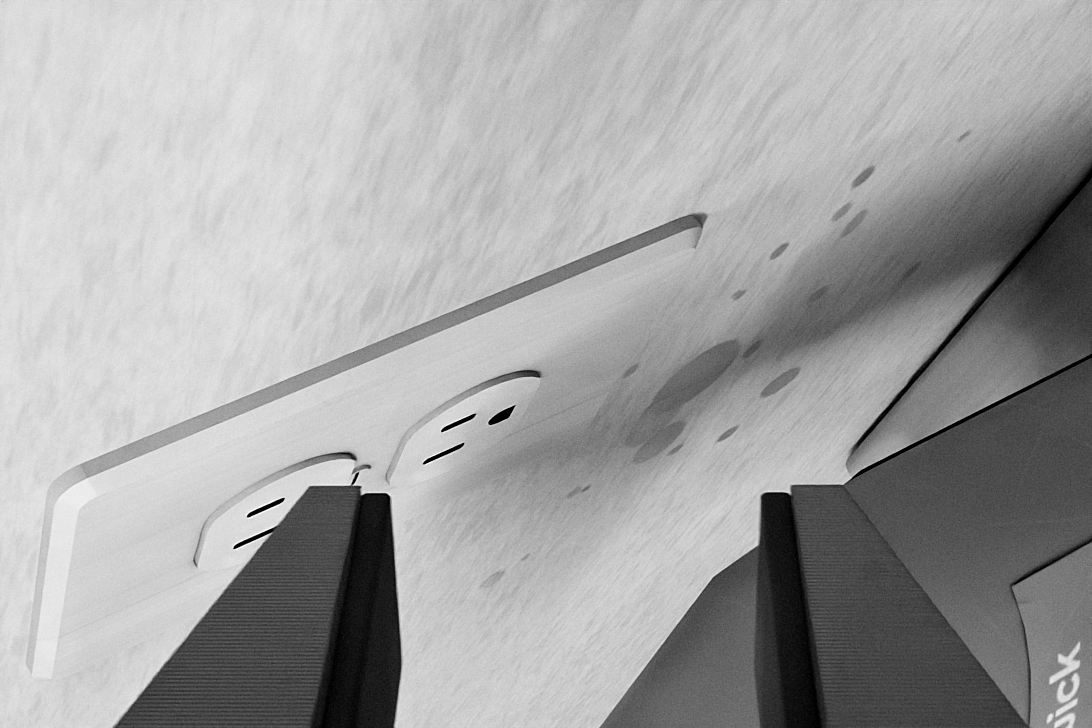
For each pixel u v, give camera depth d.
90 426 0.302
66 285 0.261
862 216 0.420
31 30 0.210
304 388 0.327
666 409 0.465
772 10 0.307
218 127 0.248
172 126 0.242
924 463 0.369
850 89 0.354
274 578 0.130
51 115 0.226
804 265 0.428
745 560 0.363
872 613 0.126
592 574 0.568
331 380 0.330
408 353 0.336
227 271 0.283
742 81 0.324
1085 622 0.360
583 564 0.552
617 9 0.279
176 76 0.233
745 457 0.548
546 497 0.473
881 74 0.356
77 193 0.243
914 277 0.484
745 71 0.322
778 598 0.130
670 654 0.359
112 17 0.216
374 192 0.287
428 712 0.607
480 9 0.258
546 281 0.349
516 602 0.547
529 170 0.309
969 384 0.547
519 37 0.270
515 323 0.348
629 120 0.313
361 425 0.350
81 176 0.240
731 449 0.532
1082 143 0.463
